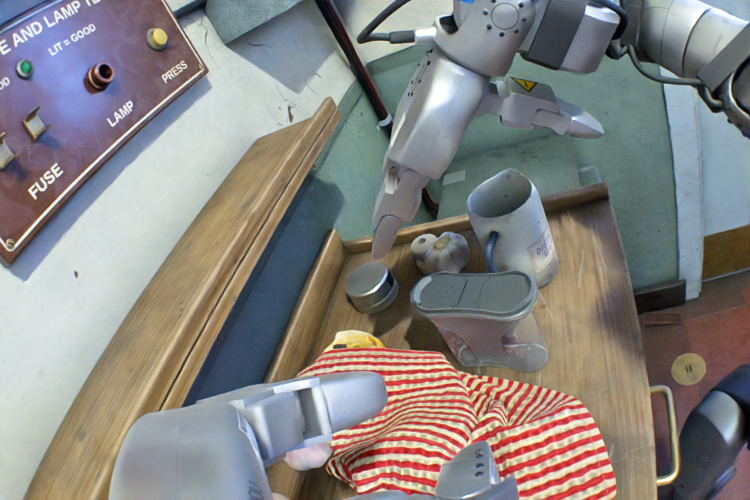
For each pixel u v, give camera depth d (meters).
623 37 0.313
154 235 0.429
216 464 0.078
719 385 0.425
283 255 0.610
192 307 0.297
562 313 0.458
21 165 0.290
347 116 0.862
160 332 0.322
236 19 0.557
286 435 0.141
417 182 0.303
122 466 0.073
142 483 0.068
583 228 0.538
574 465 0.280
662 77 0.270
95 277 0.356
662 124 0.918
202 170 0.510
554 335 0.442
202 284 0.317
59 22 0.335
